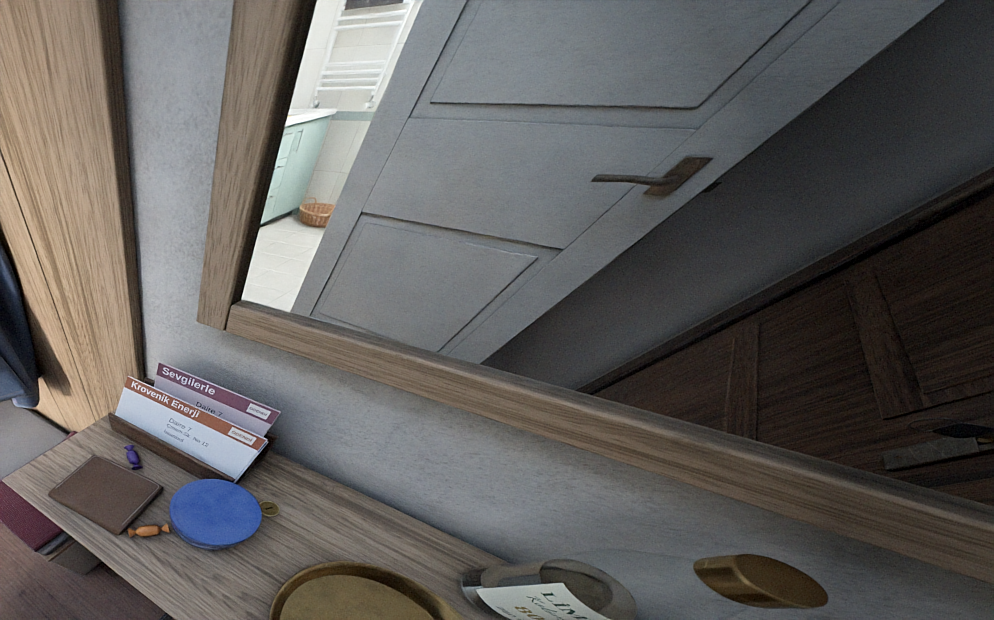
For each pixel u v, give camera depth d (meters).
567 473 0.256
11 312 0.591
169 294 0.368
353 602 0.328
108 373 0.571
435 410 0.282
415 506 0.385
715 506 0.216
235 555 0.367
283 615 0.323
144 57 0.220
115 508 0.394
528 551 0.335
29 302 0.550
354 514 0.391
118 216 0.309
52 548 0.805
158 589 0.347
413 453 0.330
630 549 0.271
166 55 0.212
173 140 0.247
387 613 0.320
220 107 0.216
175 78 0.218
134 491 0.408
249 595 0.339
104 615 1.101
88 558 1.066
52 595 1.150
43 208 0.361
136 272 0.369
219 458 0.400
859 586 0.203
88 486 0.416
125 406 0.460
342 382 0.318
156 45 0.212
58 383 0.770
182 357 0.440
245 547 0.372
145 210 0.307
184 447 0.427
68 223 0.355
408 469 0.350
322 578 0.344
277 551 0.367
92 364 0.582
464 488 0.325
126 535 0.388
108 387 0.615
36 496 0.429
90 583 1.170
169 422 0.424
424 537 0.369
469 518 0.350
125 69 0.232
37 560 1.233
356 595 0.332
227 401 0.387
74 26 0.216
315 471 0.452
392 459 0.353
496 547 0.357
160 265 0.345
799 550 0.207
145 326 0.438
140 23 0.208
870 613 0.209
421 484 0.354
